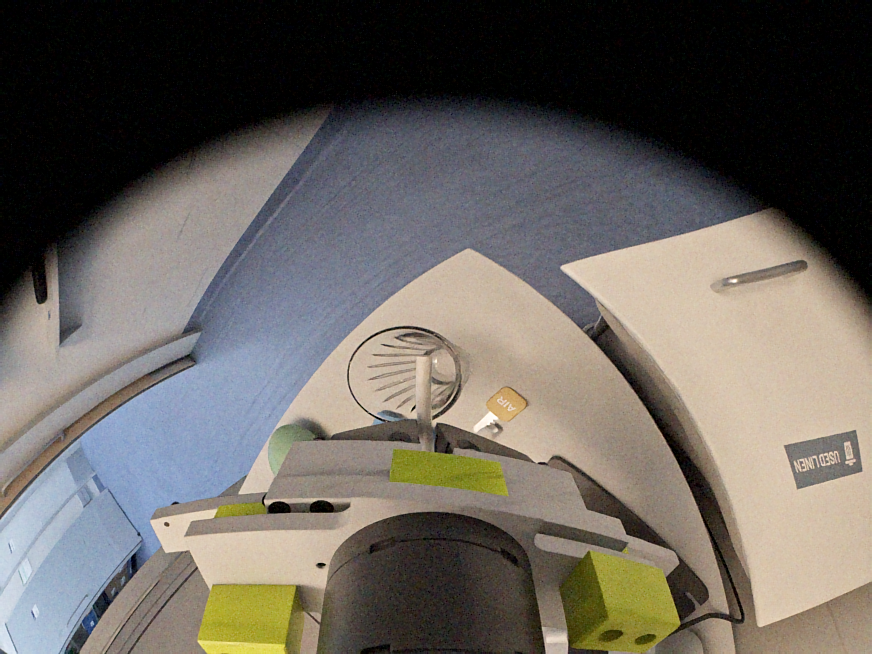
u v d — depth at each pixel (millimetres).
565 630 205
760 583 242
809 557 167
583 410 217
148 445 1456
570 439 244
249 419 1230
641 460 227
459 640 65
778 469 137
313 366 965
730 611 407
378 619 68
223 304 569
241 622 93
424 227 289
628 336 150
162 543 99
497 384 227
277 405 1149
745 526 213
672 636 329
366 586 73
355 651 68
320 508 87
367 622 69
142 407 1144
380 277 562
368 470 92
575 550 92
